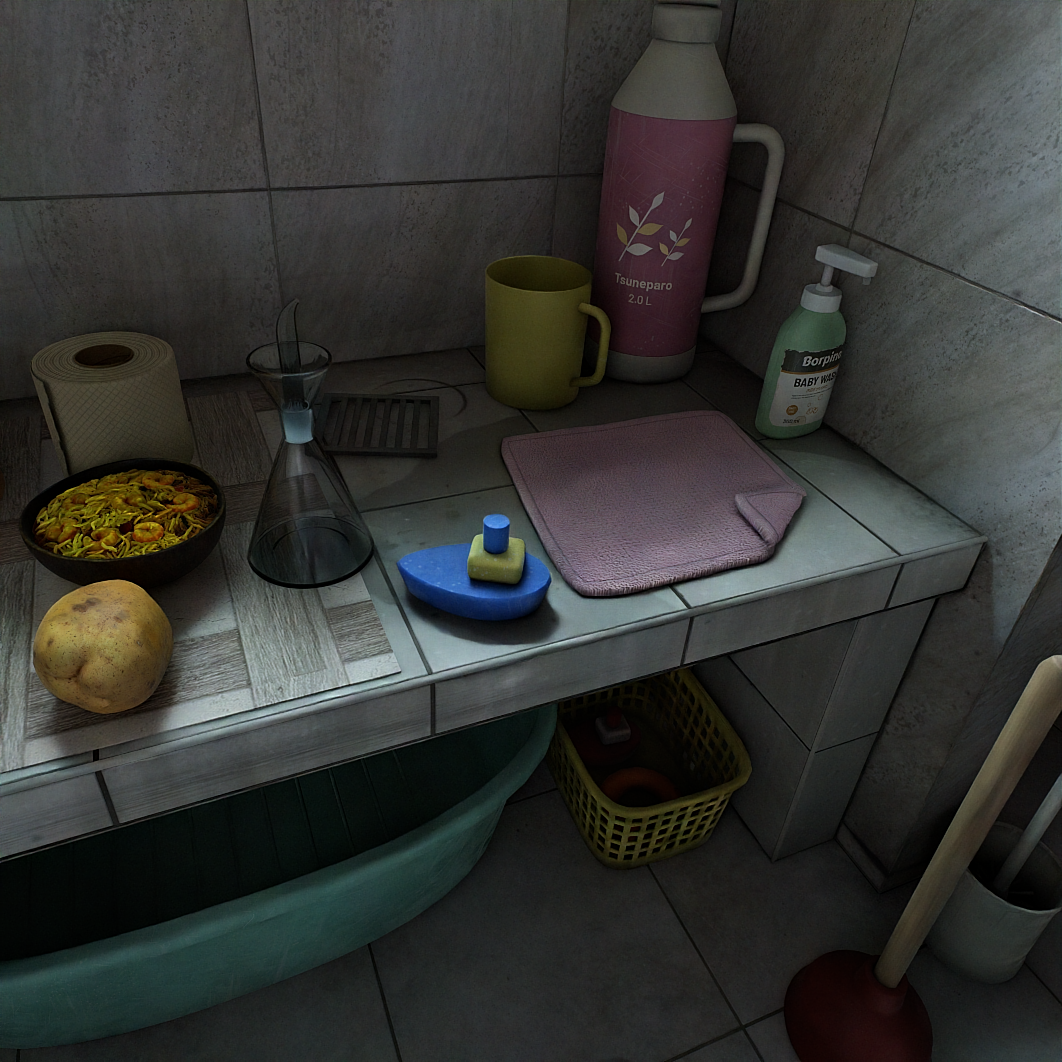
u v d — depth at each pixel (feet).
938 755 2.738
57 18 2.287
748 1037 2.710
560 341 2.728
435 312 3.153
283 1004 2.714
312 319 2.989
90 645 1.587
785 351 2.615
